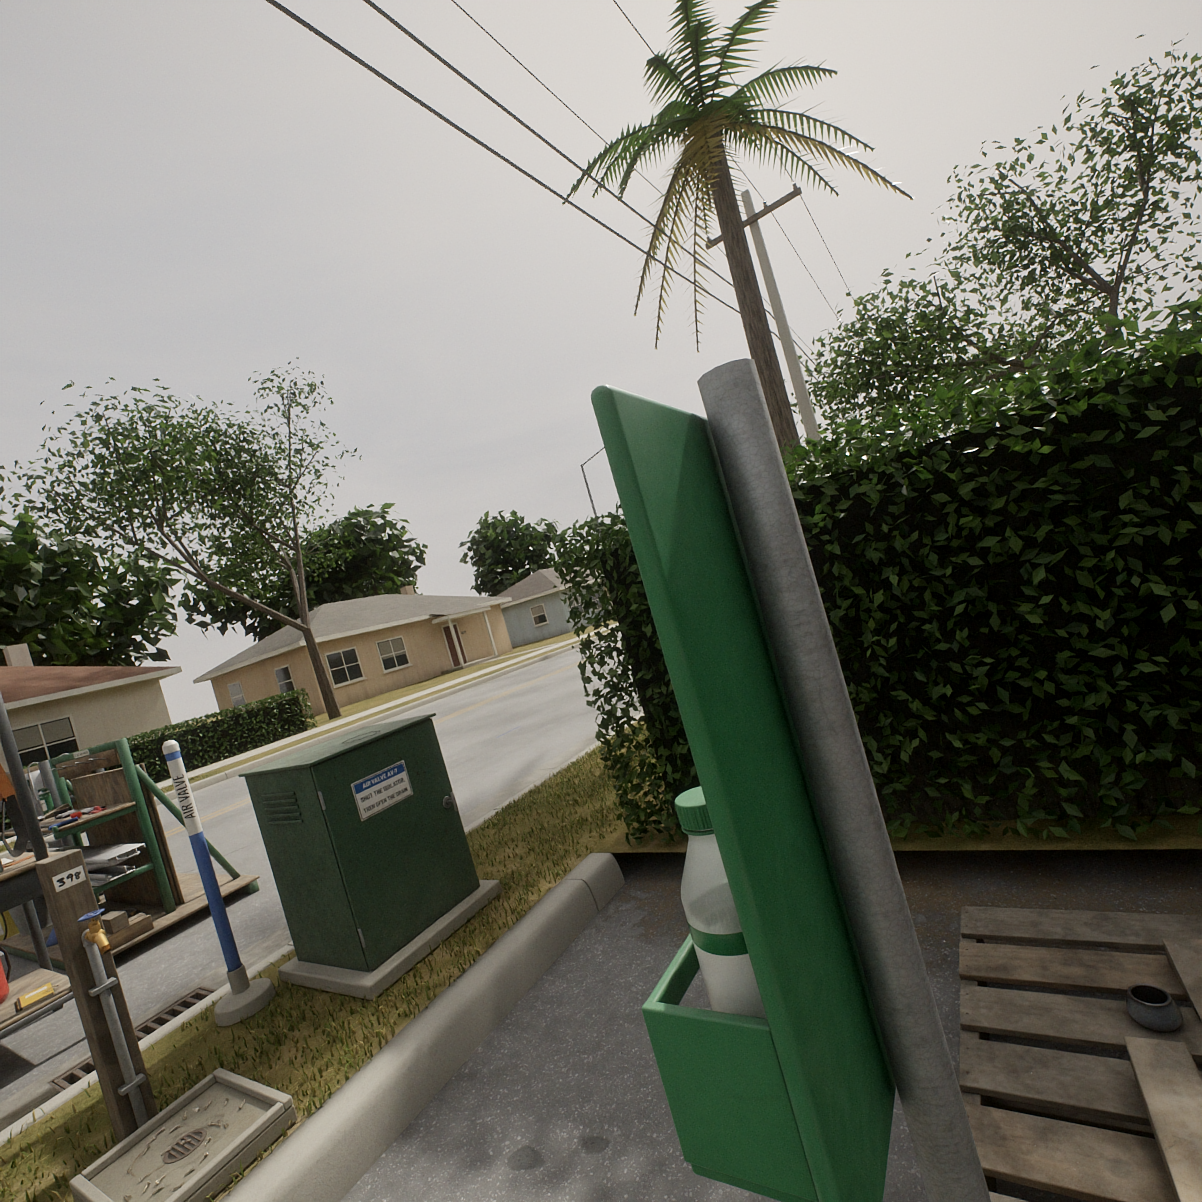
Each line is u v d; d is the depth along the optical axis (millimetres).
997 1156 1082
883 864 392
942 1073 393
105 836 4519
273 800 2387
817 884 387
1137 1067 1079
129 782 3952
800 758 417
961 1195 394
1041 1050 1259
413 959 2296
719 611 356
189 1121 1704
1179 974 1303
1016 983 1463
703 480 385
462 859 2668
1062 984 1413
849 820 392
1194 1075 1039
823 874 401
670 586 309
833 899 406
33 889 2749
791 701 405
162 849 4088
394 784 2473
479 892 2655
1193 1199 870
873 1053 401
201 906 3942
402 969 2250
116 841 4418
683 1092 354
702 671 317
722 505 404
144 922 3723
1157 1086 1038
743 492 395
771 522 389
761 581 399
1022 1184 1041
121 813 3880
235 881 4273
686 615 317
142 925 3711
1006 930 1631
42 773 5039
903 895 398
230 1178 1503
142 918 3725
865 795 392
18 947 4167
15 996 2872
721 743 316
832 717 389
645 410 334
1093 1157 1038
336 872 2232
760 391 394
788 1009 310
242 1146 1538
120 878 3803
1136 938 1481
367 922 2248
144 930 3714
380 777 2428
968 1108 1182
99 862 3625
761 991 311
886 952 393
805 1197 323
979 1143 1112
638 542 306
